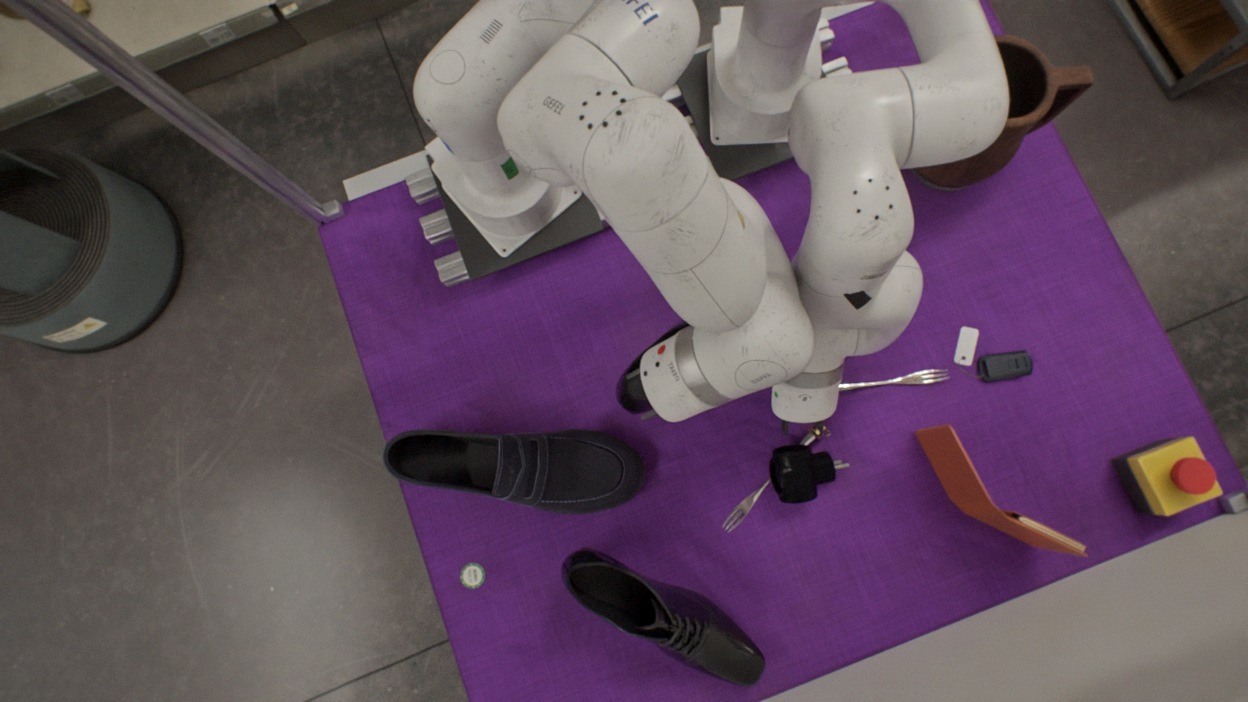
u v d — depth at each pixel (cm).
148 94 63.5
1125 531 85.1
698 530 86.9
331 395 164.9
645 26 49.5
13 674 156.8
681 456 88.5
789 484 82.3
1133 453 84.6
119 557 160.3
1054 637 69.7
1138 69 171.3
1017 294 90.4
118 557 160.3
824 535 86.3
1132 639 63.2
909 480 87.0
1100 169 167.5
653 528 87.1
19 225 136.6
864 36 97.2
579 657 84.9
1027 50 77.7
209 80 178.1
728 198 49.7
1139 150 167.9
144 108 178.2
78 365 168.2
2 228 133.7
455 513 88.3
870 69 96.3
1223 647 56.1
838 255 55.4
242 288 170.0
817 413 81.5
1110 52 172.3
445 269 91.1
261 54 176.9
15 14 162.0
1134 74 171.2
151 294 164.2
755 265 52.5
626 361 90.8
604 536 87.2
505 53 64.5
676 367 63.1
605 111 43.6
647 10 49.5
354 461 162.1
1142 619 66.2
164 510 161.7
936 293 90.8
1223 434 156.3
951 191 93.0
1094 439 87.1
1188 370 158.9
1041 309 90.0
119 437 165.0
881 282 60.6
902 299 65.4
